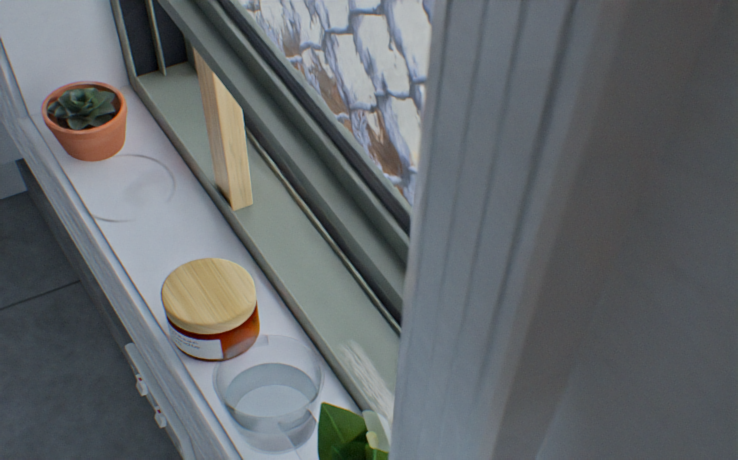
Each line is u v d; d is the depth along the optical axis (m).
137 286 0.954
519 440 0.281
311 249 0.966
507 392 0.249
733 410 0.203
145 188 1.018
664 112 0.175
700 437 0.219
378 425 0.594
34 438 1.224
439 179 0.240
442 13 0.209
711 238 0.185
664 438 0.232
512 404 0.256
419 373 0.315
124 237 0.984
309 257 0.961
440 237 0.253
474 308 0.242
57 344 1.296
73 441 1.223
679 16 0.155
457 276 0.248
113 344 1.297
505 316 0.225
